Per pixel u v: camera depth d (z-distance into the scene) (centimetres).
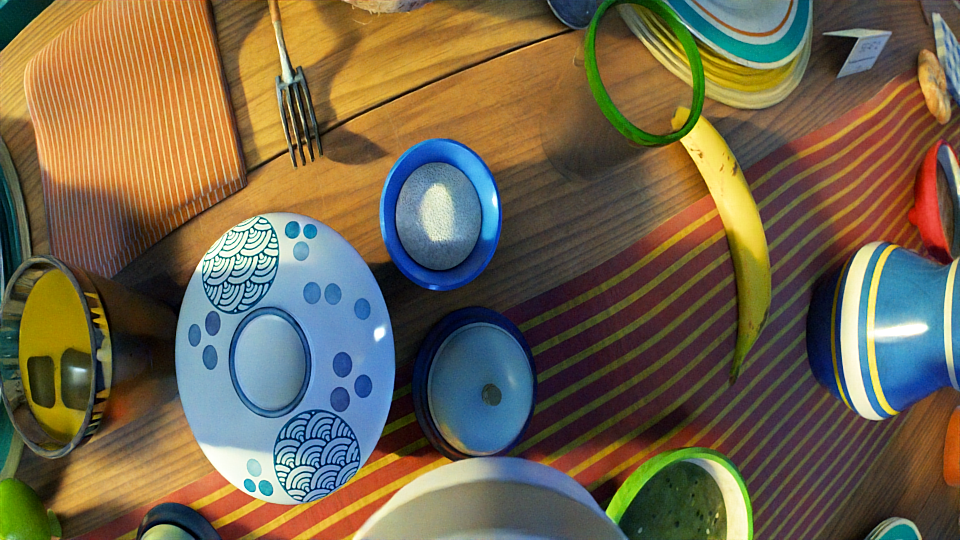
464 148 32.6
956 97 53.6
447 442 32.7
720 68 40.7
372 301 25.3
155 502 29.1
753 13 41.0
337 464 24.1
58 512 27.0
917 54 51.7
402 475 33.2
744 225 37.5
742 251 37.7
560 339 36.1
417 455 33.5
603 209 37.7
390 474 33.0
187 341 22.9
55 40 27.3
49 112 27.3
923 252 47.6
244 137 32.7
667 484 32.8
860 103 46.3
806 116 43.6
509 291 35.8
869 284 32.7
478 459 14.9
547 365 35.7
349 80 34.5
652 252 38.1
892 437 43.9
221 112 32.1
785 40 40.7
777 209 41.3
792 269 41.3
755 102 41.4
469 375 30.1
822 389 41.4
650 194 38.7
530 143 36.9
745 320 38.1
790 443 40.1
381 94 34.9
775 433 39.8
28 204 28.1
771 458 39.5
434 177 32.9
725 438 38.6
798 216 41.9
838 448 41.6
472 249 33.5
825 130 43.9
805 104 43.7
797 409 40.5
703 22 38.5
